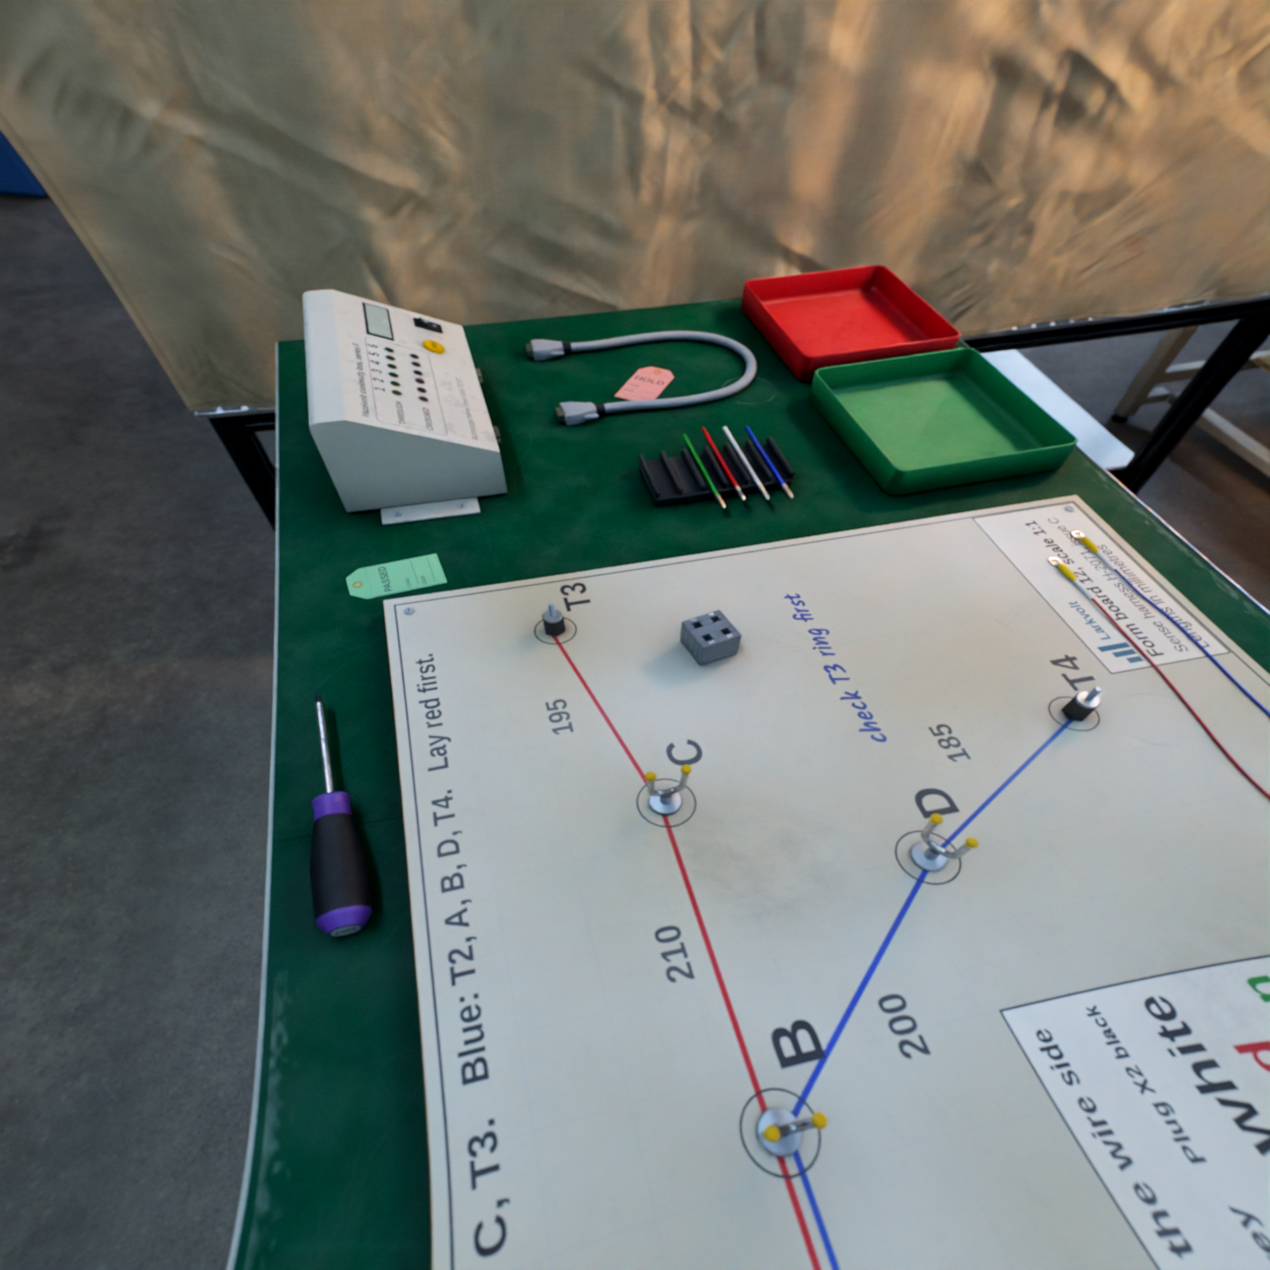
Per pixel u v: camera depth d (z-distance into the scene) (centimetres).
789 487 80.7
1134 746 58.4
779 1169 41.3
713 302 107.0
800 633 65.4
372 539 75.1
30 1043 121.7
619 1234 39.7
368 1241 41.1
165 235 95.5
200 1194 110.1
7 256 287.1
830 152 102.7
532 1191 40.7
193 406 114.4
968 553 72.0
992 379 89.9
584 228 103.3
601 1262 39.1
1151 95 107.5
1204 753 58.1
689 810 54.4
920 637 65.2
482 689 61.2
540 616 66.4
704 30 89.5
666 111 94.4
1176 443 171.8
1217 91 110.2
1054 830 53.8
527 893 50.5
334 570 72.3
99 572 186.1
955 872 51.7
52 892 135.9
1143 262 127.7
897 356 93.8
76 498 203.5
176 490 206.3
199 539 194.1
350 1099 44.6
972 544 72.8
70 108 86.1
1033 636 65.4
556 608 67.0
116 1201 110.4
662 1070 44.0
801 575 70.0
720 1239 39.7
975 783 56.1
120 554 190.2
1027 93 103.0
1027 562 71.3
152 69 83.9
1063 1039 45.5
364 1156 43.0
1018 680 62.3
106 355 248.5
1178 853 52.9
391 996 48.1
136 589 182.6
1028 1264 39.8
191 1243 107.5
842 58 94.3
